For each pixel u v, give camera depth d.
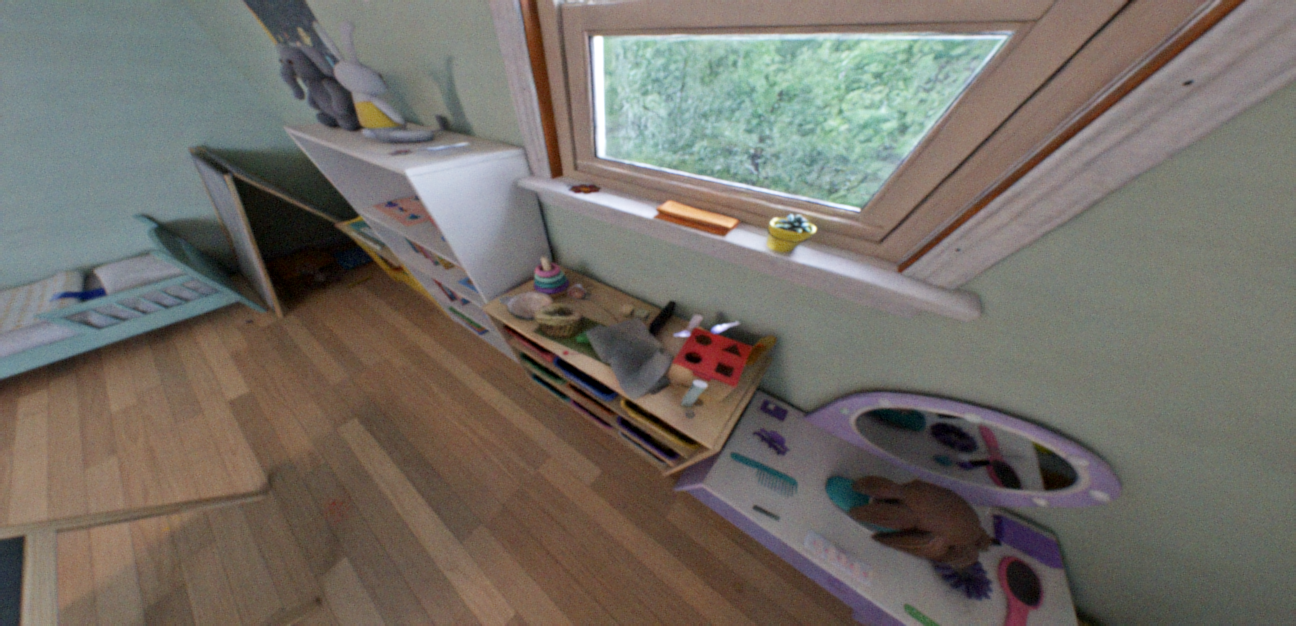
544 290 0.919
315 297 2.009
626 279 0.942
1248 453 0.388
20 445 1.223
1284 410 0.344
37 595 0.621
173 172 1.768
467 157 0.669
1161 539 0.538
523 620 0.880
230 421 1.325
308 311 1.899
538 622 0.877
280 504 1.088
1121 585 0.666
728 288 0.715
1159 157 0.269
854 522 0.652
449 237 0.740
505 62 0.605
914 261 0.453
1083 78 0.290
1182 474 0.448
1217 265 0.302
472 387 1.495
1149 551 0.568
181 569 0.946
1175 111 0.252
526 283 1.003
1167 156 0.267
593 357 0.759
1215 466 0.418
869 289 0.456
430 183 0.635
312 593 0.912
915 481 0.551
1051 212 0.330
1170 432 0.420
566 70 0.606
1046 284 0.385
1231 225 0.282
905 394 0.598
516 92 0.645
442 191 0.664
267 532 1.024
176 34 1.538
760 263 0.596
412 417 1.363
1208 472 0.427
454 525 1.053
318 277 2.061
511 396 1.461
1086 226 0.332
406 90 0.903
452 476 1.176
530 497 1.127
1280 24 0.210
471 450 1.255
